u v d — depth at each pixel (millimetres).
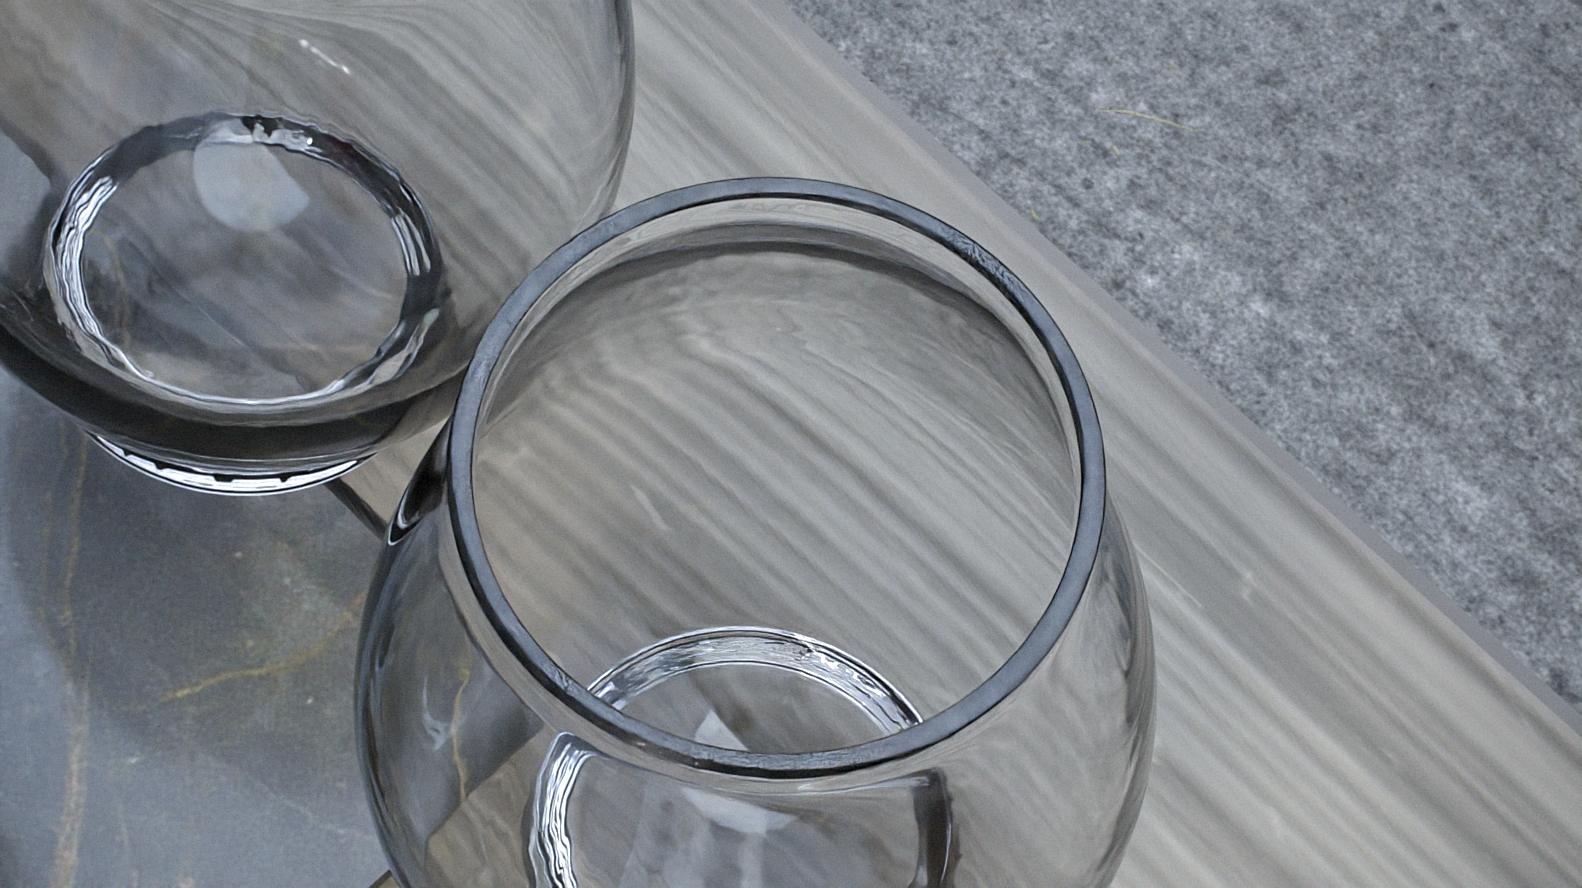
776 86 538
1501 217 1529
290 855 484
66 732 490
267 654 496
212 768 489
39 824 484
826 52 543
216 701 493
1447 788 499
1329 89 1550
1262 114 1543
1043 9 1559
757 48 541
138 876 482
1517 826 498
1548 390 1498
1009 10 1558
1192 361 1496
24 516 502
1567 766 501
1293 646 507
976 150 1530
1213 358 1496
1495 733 503
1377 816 497
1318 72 1553
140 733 490
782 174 532
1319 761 500
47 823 485
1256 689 504
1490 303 1513
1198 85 1548
